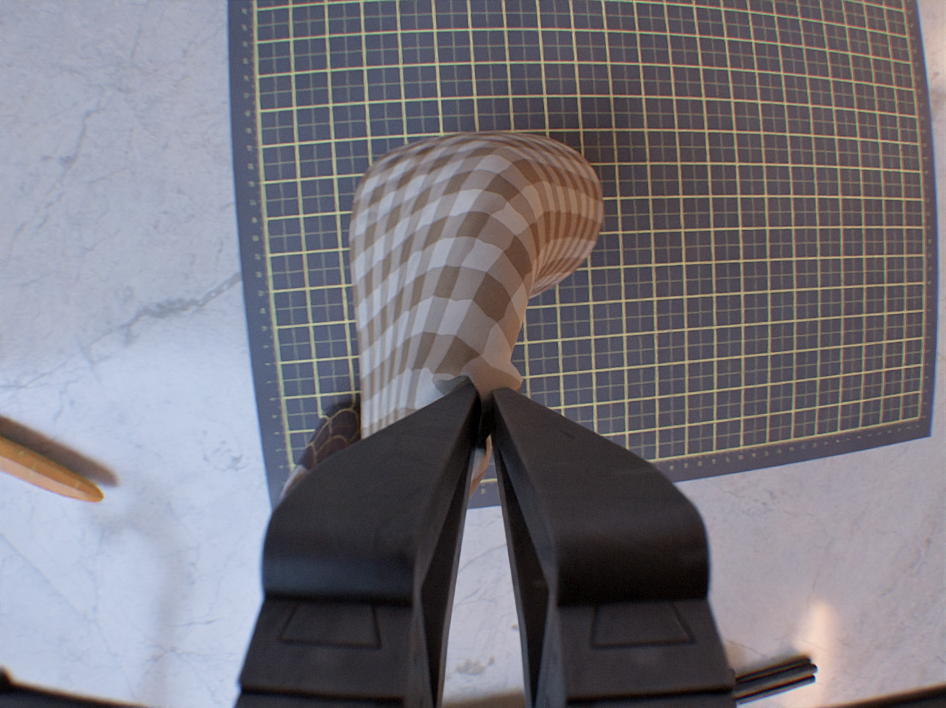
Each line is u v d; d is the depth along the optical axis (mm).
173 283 406
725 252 451
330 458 91
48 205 386
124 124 386
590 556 69
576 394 451
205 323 413
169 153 394
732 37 429
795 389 475
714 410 468
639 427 461
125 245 398
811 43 437
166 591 435
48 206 386
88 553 423
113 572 428
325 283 418
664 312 451
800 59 438
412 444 99
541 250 200
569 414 453
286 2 387
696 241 447
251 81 392
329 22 393
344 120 404
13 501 410
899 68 451
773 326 465
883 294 476
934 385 497
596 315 445
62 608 426
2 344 394
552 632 73
